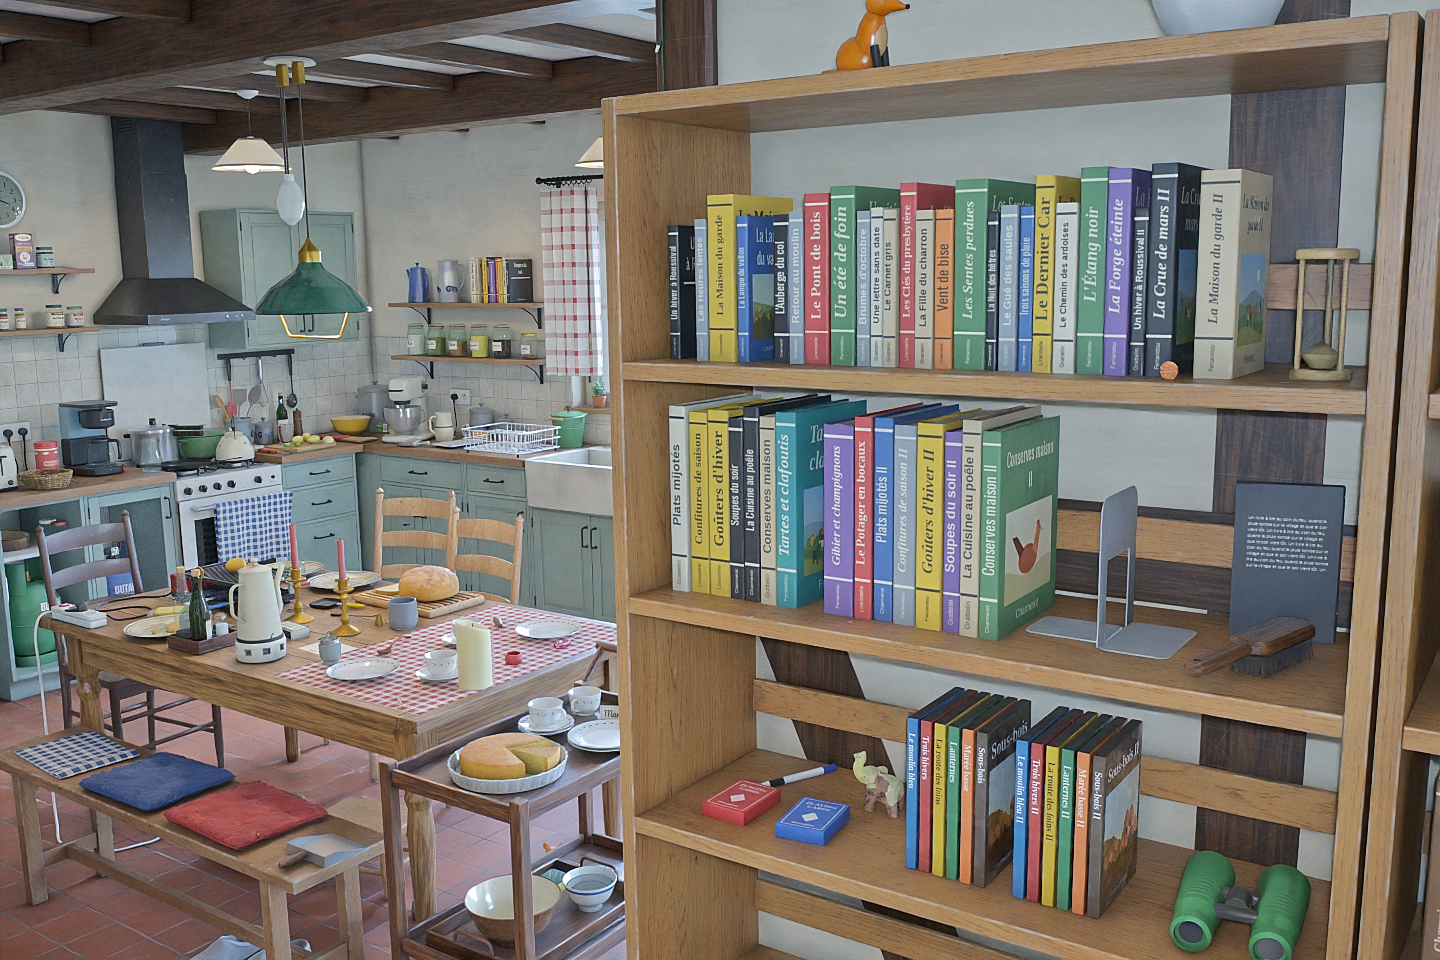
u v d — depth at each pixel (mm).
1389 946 1228
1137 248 1290
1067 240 1327
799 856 1582
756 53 1790
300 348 7376
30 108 4732
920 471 1463
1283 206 1432
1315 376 1217
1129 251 1292
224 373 6983
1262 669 1288
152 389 6610
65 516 5866
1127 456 1575
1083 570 1627
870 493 1504
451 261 7130
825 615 1551
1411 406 1110
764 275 1590
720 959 1910
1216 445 1511
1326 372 1214
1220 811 1570
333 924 3671
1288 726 1208
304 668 3584
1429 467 1155
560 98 5158
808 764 1875
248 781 4719
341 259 7169
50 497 5628
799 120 1643
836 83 1381
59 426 6253
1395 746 1156
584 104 5093
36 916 3730
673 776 1771
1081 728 1473
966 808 1488
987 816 1480
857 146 1723
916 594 1489
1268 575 1415
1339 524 1379
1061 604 1583
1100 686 1309
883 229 1446
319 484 6860
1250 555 1419
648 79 4900
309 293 3742
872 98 1434
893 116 1613
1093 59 1222
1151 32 1486
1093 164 1547
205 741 5130
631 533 1650
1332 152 1395
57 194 6157
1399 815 1195
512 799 2852
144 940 3591
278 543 6558
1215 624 1484
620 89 4982
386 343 7714
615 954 3492
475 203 7144
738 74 1812
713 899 1881
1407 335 1104
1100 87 1365
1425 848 1419
